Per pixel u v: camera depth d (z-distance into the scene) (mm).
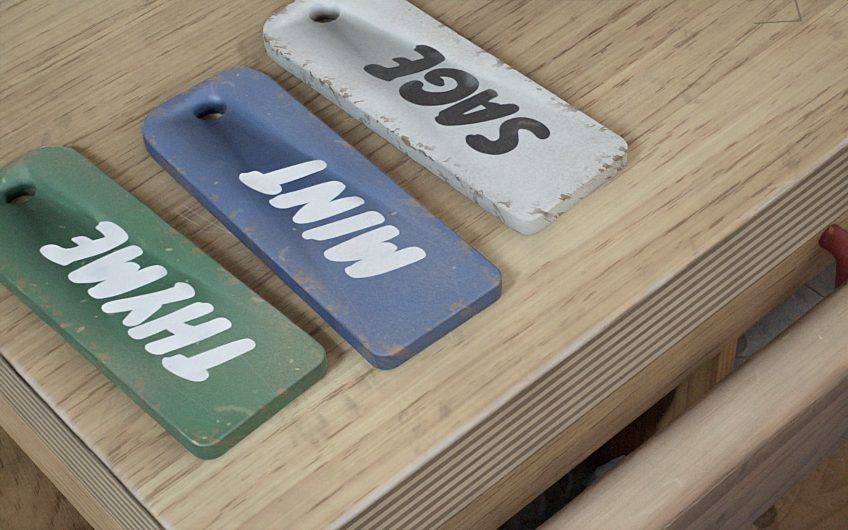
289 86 577
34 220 529
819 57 572
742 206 527
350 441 474
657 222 525
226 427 470
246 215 526
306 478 467
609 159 533
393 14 588
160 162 551
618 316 502
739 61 573
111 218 528
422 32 580
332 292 502
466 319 500
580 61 578
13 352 503
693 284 524
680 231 522
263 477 468
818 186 547
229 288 505
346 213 524
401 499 471
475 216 531
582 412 521
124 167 555
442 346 496
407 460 469
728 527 778
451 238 514
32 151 551
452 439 474
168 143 550
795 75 567
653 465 580
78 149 562
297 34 583
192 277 509
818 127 549
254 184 534
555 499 1493
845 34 579
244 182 535
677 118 556
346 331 493
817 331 616
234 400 477
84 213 530
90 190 537
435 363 492
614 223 525
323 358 486
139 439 479
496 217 529
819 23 584
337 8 594
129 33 601
